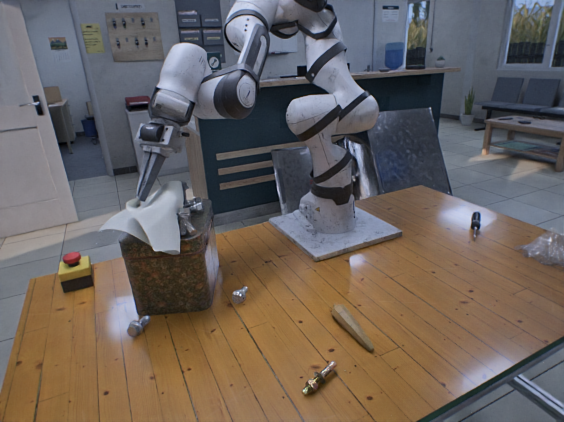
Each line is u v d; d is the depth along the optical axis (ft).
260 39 2.885
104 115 14.242
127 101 13.280
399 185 8.135
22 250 9.199
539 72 18.206
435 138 8.534
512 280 2.837
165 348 2.340
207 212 2.866
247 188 10.063
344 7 16.933
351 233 3.588
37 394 2.047
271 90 9.454
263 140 9.807
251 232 3.848
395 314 2.539
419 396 1.924
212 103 2.719
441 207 4.217
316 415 1.852
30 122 9.435
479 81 21.237
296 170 9.376
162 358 2.261
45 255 8.894
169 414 1.896
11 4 8.549
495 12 19.568
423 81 11.159
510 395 4.710
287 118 3.309
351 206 3.657
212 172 9.499
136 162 14.778
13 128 9.294
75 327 2.568
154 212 2.304
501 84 19.620
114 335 2.474
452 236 3.553
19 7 8.637
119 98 14.272
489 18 19.932
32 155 9.713
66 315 2.698
